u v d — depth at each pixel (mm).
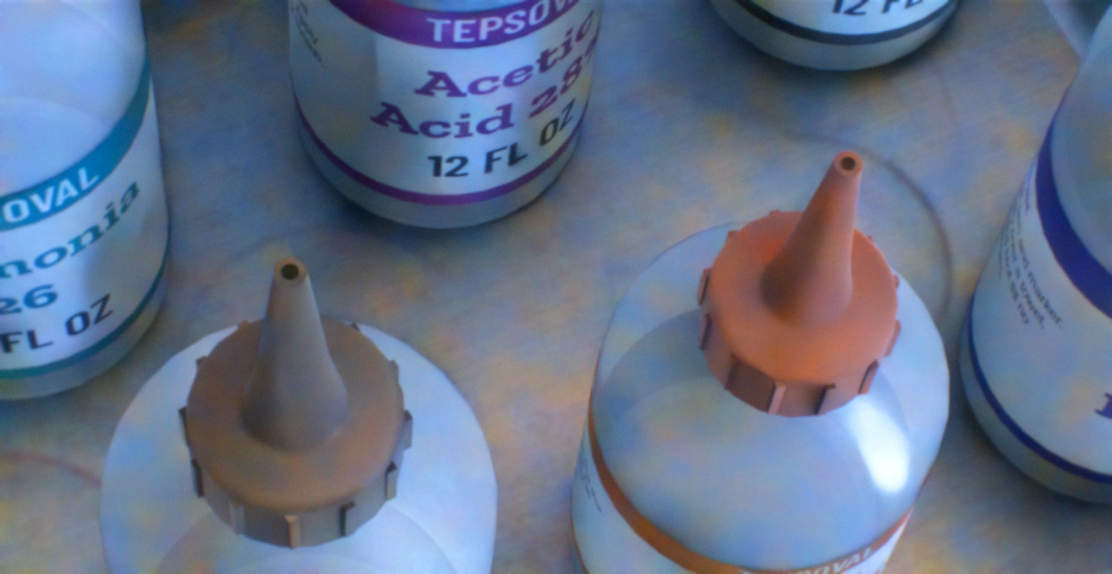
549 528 568
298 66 569
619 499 501
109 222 521
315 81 560
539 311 589
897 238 602
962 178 610
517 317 588
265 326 381
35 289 524
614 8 622
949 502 577
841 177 424
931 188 608
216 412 406
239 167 599
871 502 482
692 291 487
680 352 482
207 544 421
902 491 486
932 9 602
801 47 607
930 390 488
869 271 466
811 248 442
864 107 616
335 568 420
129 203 524
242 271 588
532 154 573
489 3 511
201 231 591
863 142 612
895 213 605
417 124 550
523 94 547
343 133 567
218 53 610
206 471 404
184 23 612
